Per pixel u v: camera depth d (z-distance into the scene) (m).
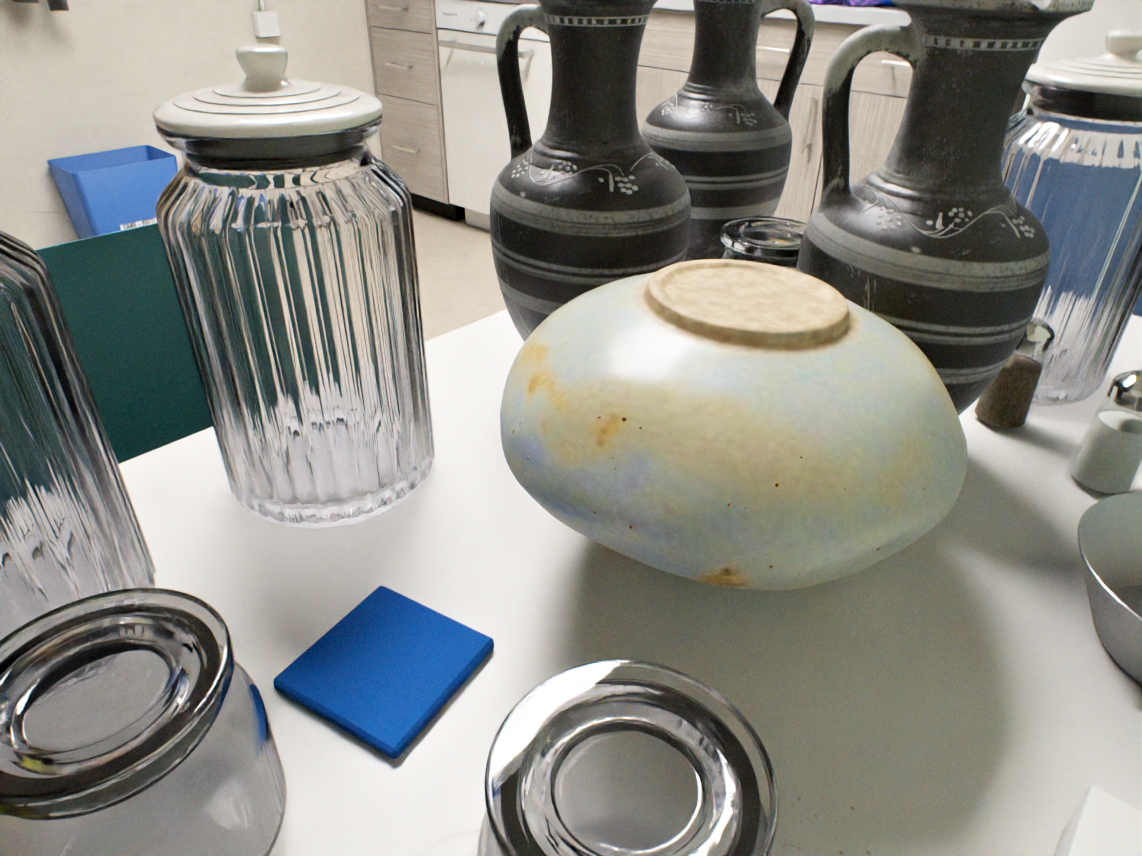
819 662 0.412
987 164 0.458
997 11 0.398
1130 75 0.533
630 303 0.391
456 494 0.530
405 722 0.367
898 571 0.472
